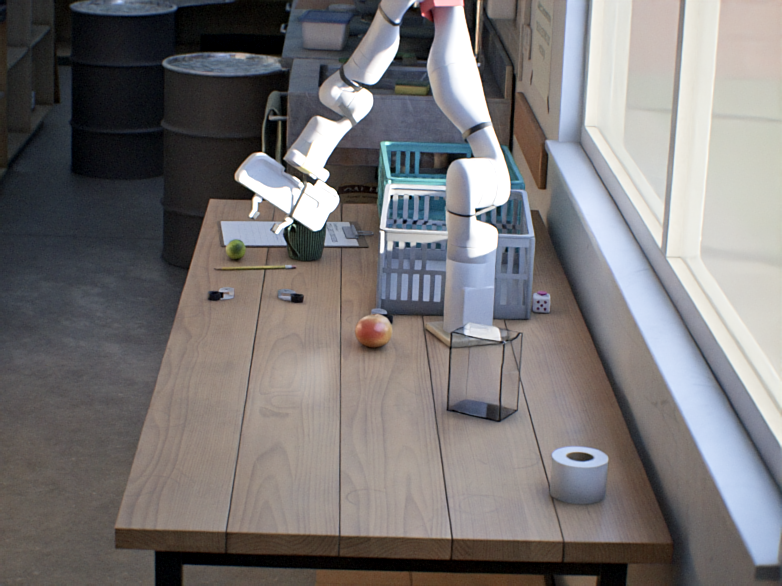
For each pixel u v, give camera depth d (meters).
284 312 3.701
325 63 5.958
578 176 4.048
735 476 2.394
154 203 7.866
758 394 2.559
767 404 2.520
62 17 11.393
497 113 5.484
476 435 3.082
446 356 3.474
